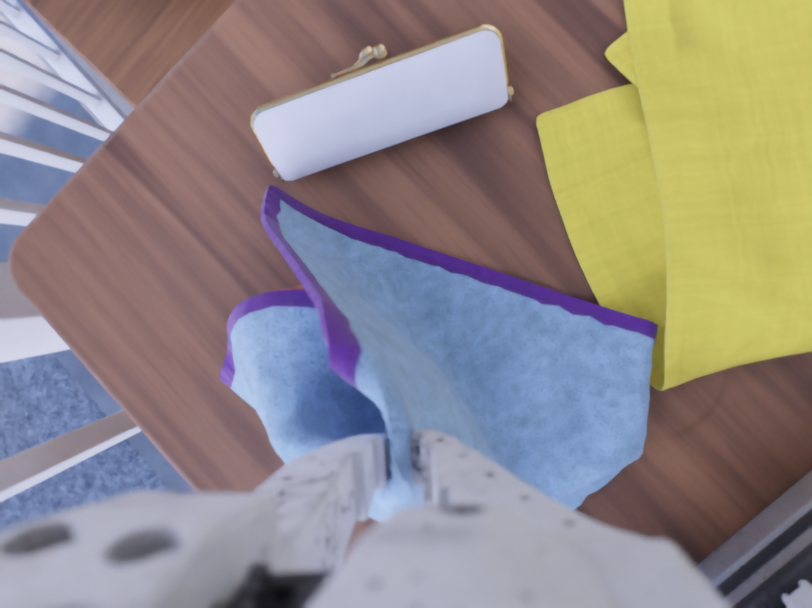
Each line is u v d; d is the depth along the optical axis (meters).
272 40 0.237
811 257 0.198
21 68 0.714
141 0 0.512
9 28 0.773
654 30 0.217
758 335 0.202
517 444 0.226
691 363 0.211
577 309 0.225
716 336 0.206
